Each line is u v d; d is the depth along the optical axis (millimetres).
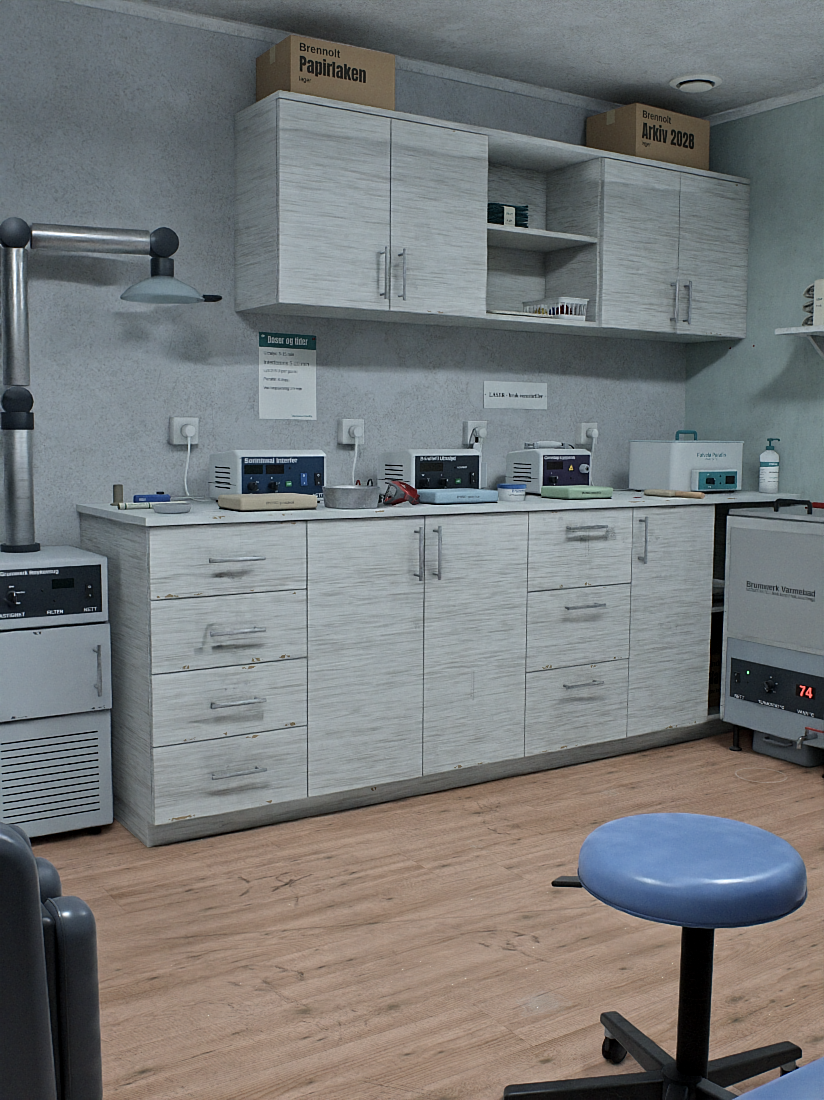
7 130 3222
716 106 4417
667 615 3986
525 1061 2034
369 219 3526
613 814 3377
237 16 3491
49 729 3047
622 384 4582
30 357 3315
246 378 3693
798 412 4299
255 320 3693
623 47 3749
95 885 2811
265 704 3160
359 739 3337
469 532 3490
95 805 3135
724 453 4319
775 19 3460
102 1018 2168
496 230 3836
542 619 3677
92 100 3345
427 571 3418
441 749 3502
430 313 3683
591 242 4058
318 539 3207
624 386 4589
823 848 3097
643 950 2481
